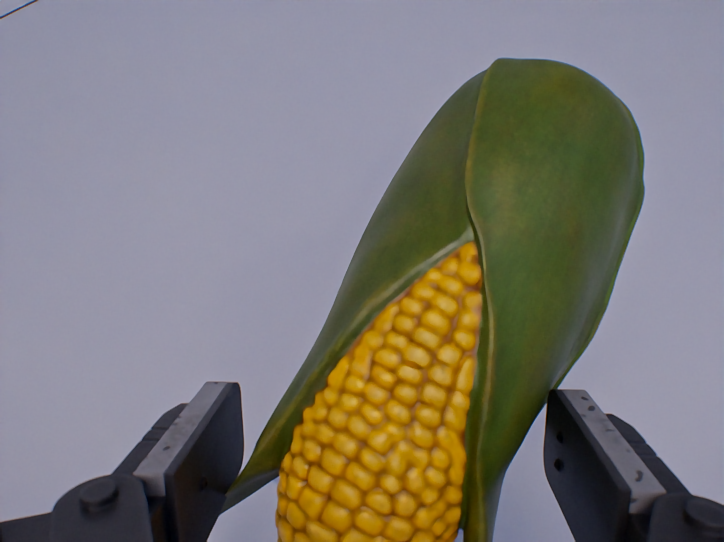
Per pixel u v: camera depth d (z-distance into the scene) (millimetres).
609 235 116
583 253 108
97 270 334
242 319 296
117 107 416
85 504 74
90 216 360
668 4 364
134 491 79
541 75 121
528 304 100
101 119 412
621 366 247
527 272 100
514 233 101
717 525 69
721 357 241
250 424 264
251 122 379
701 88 322
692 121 311
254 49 423
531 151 108
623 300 263
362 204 323
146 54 446
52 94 440
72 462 271
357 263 116
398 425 95
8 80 462
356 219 318
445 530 98
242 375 279
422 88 366
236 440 118
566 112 114
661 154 303
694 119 311
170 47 445
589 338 122
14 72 466
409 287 103
